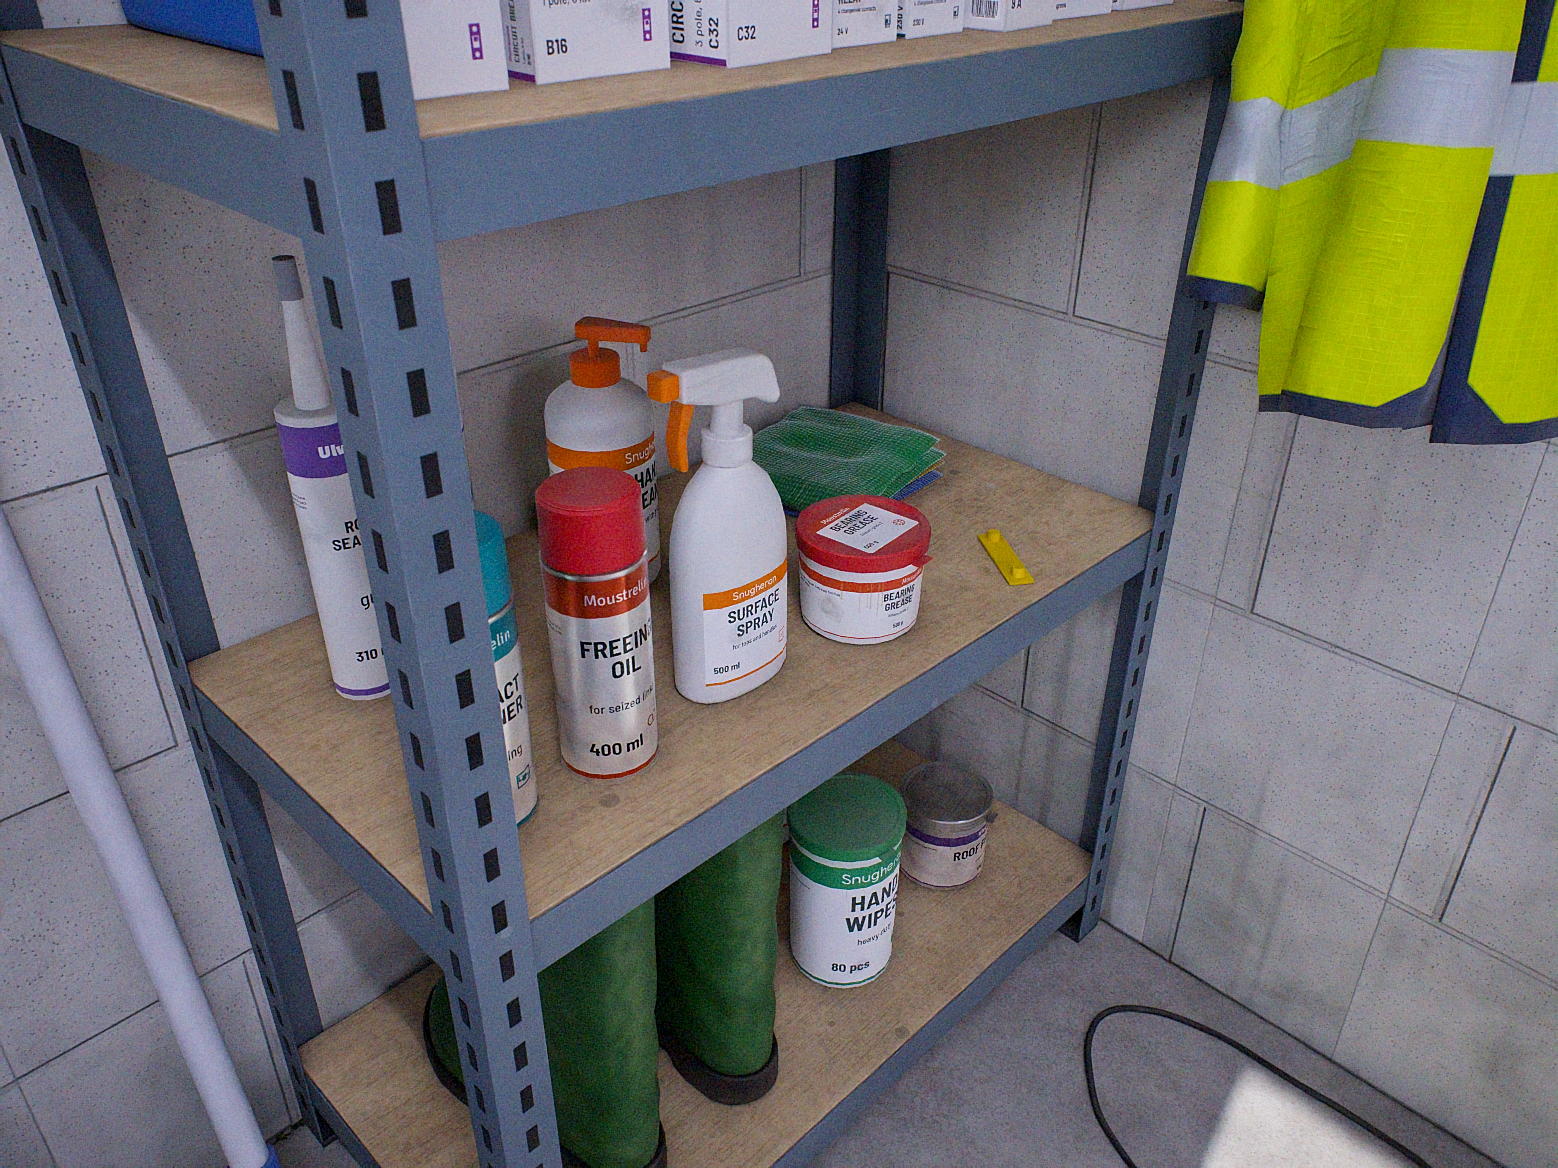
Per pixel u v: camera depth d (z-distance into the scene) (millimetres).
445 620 570
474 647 588
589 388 929
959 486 1182
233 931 1042
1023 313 1181
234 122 504
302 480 787
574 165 532
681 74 613
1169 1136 1174
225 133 514
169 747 938
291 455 780
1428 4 704
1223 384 1062
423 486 534
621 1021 891
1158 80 842
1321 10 771
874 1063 1120
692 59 644
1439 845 1078
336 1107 1077
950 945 1241
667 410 1179
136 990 997
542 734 842
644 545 740
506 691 707
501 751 626
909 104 671
